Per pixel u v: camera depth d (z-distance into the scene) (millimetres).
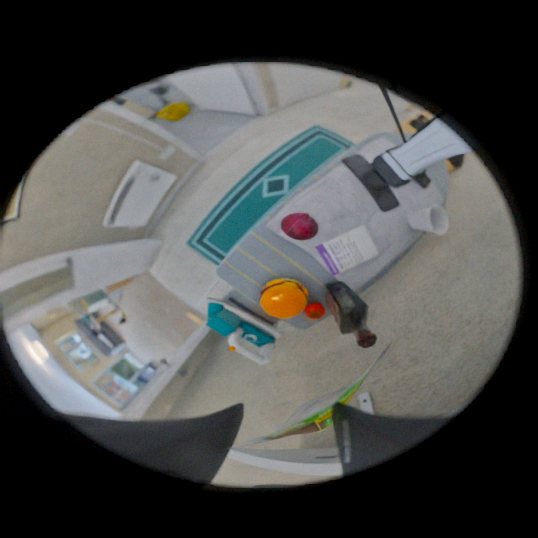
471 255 100
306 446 75
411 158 69
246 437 150
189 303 1615
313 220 270
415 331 163
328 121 585
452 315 107
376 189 235
